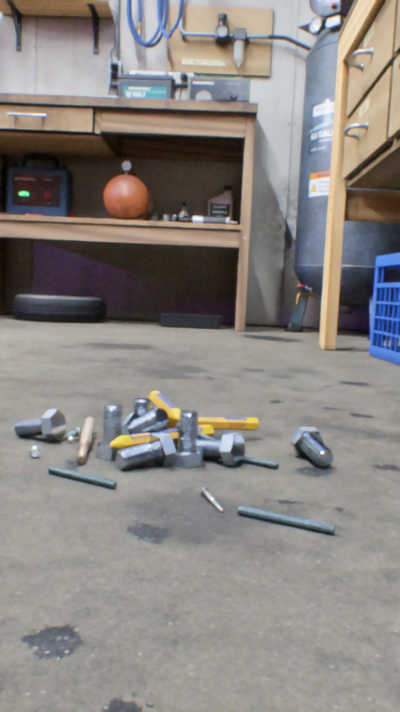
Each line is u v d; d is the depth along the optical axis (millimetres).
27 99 2587
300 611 342
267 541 436
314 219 2621
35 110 2604
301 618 334
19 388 1014
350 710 262
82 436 661
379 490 563
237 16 3043
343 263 2555
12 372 1189
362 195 1960
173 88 2927
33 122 2609
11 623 316
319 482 579
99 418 814
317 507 511
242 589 364
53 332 2203
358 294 2612
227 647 304
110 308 3214
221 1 3055
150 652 297
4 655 289
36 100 2587
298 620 332
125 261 3189
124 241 2674
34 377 1139
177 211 3158
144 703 260
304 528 463
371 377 1361
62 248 3190
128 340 2016
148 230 2667
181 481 563
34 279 3209
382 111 1464
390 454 695
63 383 1086
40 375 1167
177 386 1111
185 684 274
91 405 899
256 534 448
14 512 469
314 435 660
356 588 372
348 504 522
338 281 1963
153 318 3214
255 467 619
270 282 3181
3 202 3119
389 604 354
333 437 766
